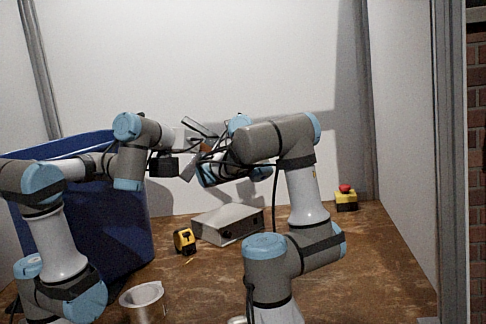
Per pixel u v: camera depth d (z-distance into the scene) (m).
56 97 1.690
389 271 1.165
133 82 1.654
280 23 1.564
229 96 1.638
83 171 1.017
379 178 1.602
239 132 0.914
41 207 0.836
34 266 0.960
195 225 1.514
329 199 1.701
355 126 1.628
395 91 1.234
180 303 1.147
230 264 1.314
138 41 1.617
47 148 1.356
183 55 1.616
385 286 1.101
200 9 1.574
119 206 1.277
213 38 1.594
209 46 1.602
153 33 1.606
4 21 1.495
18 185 0.815
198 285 1.222
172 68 1.631
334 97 1.610
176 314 1.102
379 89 1.441
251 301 0.907
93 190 1.206
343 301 1.064
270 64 1.600
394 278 1.130
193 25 1.589
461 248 0.831
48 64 1.663
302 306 1.065
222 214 1.528
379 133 1.516
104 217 1.242
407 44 1.069
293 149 0.946
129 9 1.593
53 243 0.863
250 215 1.490
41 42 1.632
